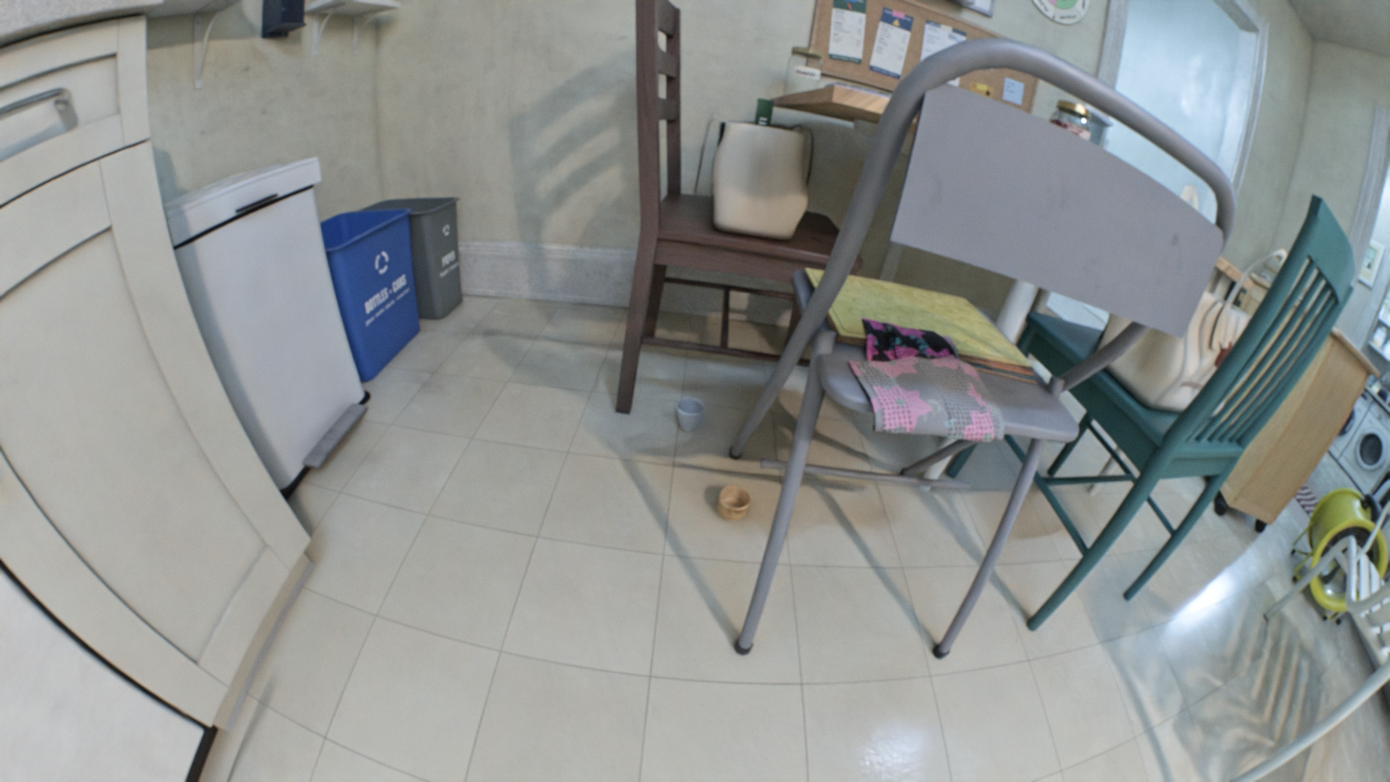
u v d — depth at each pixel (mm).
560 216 1398
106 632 154
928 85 225
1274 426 715
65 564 123
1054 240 256
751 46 1064
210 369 349
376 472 821
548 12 1002
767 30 1031
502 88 1141
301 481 754
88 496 169
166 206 405
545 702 532
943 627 678
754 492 923
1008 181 245
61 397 140
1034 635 650
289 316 680
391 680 499
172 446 296
